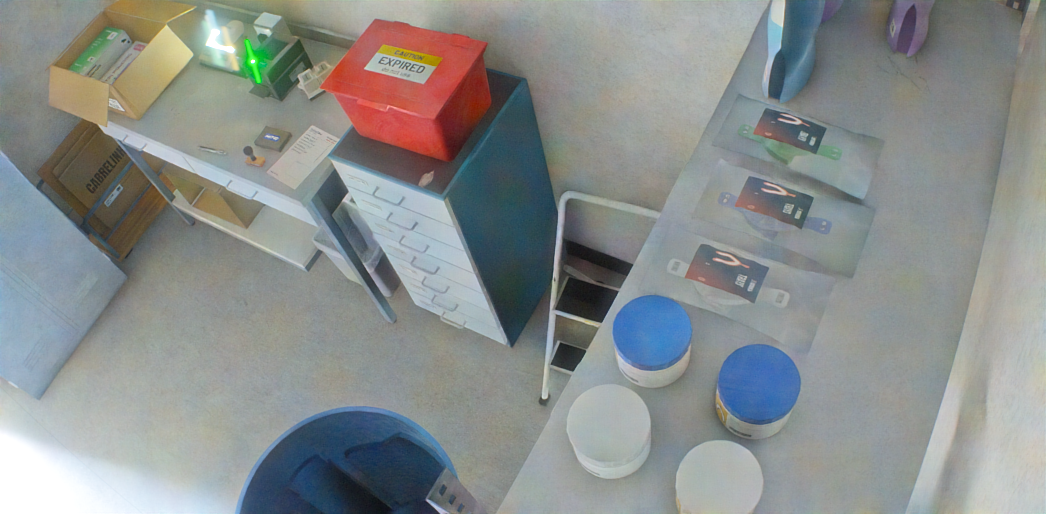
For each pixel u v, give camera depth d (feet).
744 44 5.646
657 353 3.018
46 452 9.907
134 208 11.838
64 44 10.258
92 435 9.925
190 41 9.236
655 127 7.052
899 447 2.861
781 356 2.912
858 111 3.753
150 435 9.768
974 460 2.394
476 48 6.660
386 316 9.820
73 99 8.470
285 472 6.849
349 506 7.944
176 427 9.765
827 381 3.069
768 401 2.829
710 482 2.714
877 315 3.172
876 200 3.466
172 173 10.073
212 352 10.285
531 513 3.020
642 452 2.909
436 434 9.099
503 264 8.418
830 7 4.065
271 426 9.535
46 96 10.302
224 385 9.975
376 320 10.080
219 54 8.691
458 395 9.315
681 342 3.023
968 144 3.527
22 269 9.456
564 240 9.819
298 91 8.300
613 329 3.108
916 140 3.597
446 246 7.691
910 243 3.316
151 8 8.854
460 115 6.781
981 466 2.268
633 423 2.888
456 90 6.467
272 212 10.521
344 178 7.595
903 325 3.124
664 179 7.656
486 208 7.598
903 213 3.402
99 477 9.559
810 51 3.814
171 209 11.859
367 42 6.979
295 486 6.979
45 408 10.306
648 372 3.063
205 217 10.722
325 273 10.628
